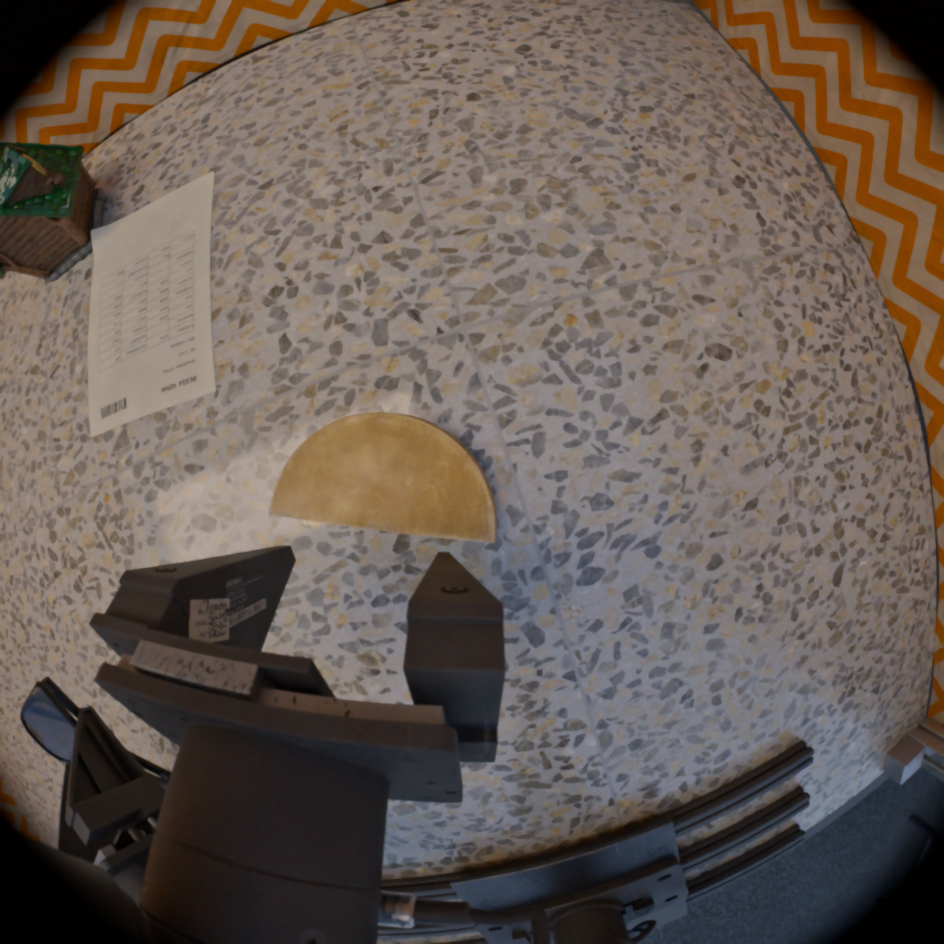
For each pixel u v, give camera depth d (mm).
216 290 266
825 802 267
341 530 266
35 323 265
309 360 266
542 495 267
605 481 267
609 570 267
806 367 269
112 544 265
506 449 267
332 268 267
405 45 268
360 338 267
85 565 264
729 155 270
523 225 268
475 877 242
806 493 268
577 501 267
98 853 102
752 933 1063
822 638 268
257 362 266
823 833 1068
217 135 267
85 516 264
